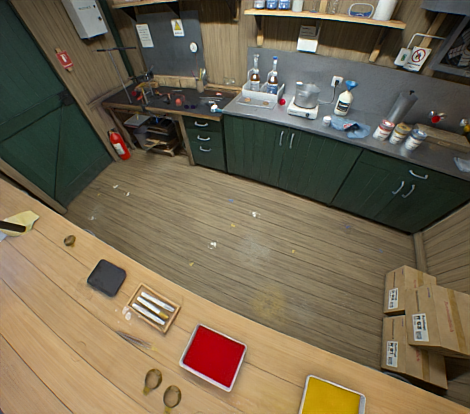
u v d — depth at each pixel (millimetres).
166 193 2163
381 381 508
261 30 1383
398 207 1536
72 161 2009
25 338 598
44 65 1441
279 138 1566
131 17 1590
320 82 1520
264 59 1556
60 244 828
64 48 1522
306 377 532
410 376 995
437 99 1215
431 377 932
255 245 1772
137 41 1876
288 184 1962
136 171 2410
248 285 1570
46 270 753
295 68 1515
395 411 463
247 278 1604
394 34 1087
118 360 568
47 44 1363
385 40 1133
